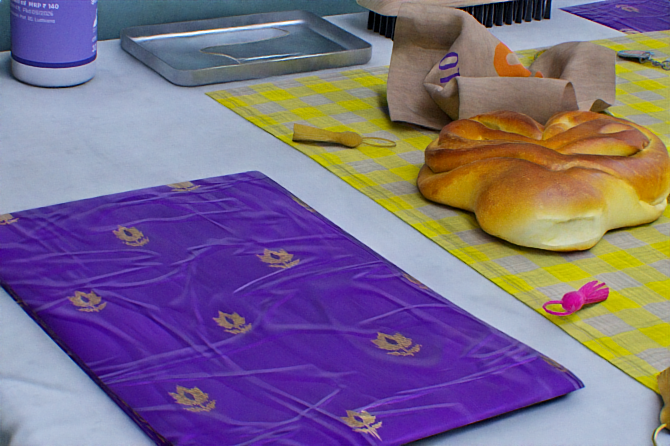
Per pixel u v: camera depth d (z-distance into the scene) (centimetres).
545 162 88.4
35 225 84.6
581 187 86.9
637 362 76.3
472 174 90.0
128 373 70.9
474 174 90.0
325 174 96.5
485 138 92.9
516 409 71.5
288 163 97.8
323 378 71.1
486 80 99.5
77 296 77.6
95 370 71.0
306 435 66.0
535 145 89.6
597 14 134.9
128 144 98.9
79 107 104.6
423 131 104.5
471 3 126.0
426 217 91.1
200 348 73.4
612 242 89.5
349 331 75.9
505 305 81.3
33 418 68.0
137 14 121.3
